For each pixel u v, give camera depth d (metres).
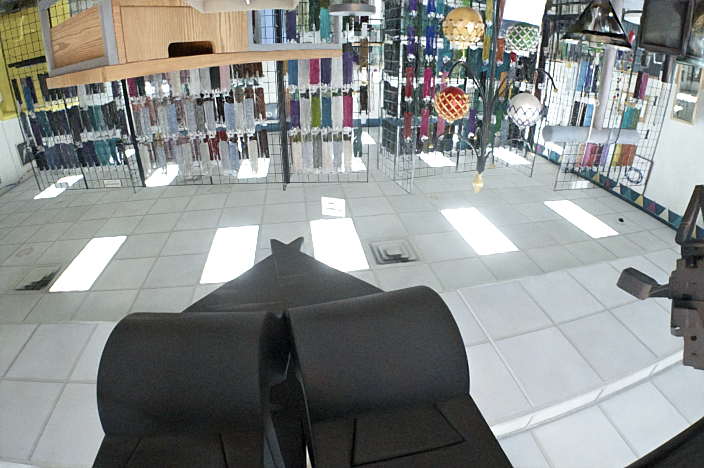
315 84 2.272
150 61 0.720
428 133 2.688
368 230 4.295
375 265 3.619
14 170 5.788
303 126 2.394
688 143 3.932
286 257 0.085
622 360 2.086
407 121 2.515
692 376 2.055
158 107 2.279
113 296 2.988
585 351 2.206
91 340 2.206
